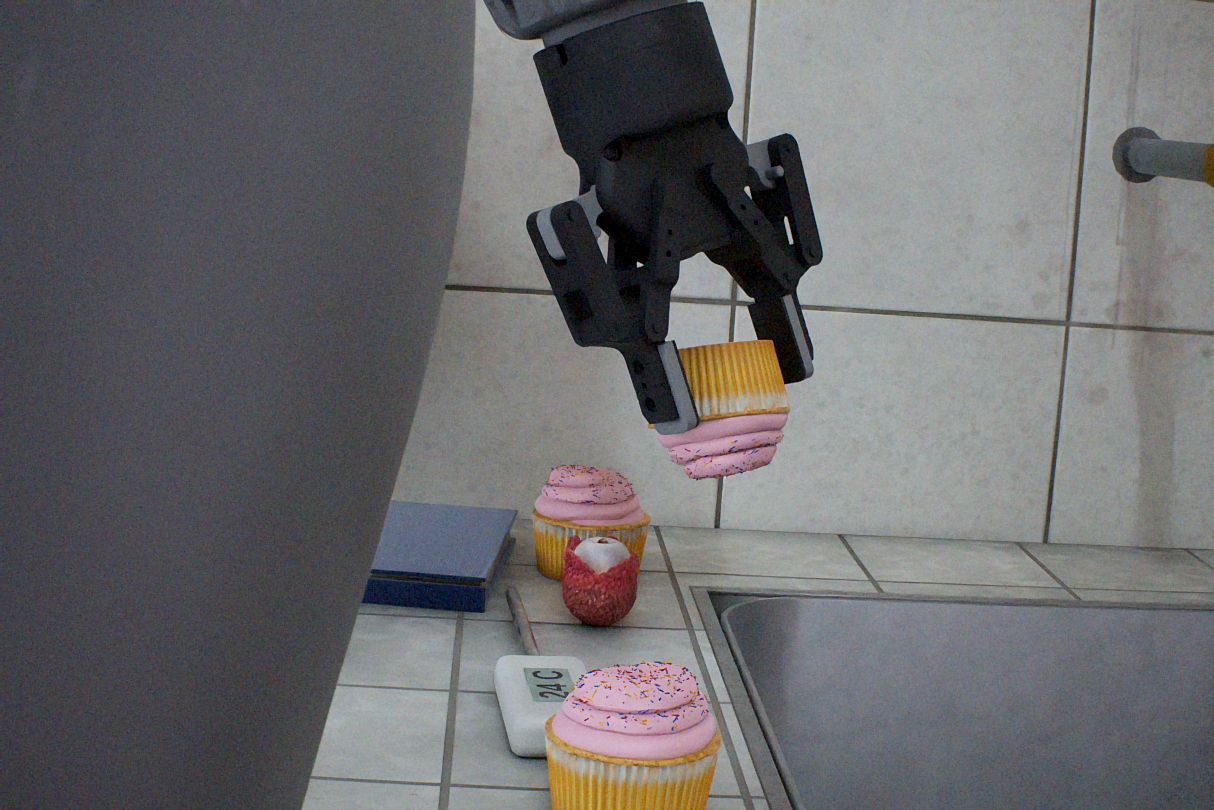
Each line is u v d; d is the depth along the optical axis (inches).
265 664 9.28
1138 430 43.90
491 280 42.74
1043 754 38.84
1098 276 43.23
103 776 8.61
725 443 30.63
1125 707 38.73
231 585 8.80
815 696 38.41
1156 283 43.31
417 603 35.60
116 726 8.57
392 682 31.05
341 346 8.97
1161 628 38.46
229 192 8.17
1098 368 43.61
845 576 40.00
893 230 42.88
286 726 9.78
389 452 9.97
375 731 28.60
